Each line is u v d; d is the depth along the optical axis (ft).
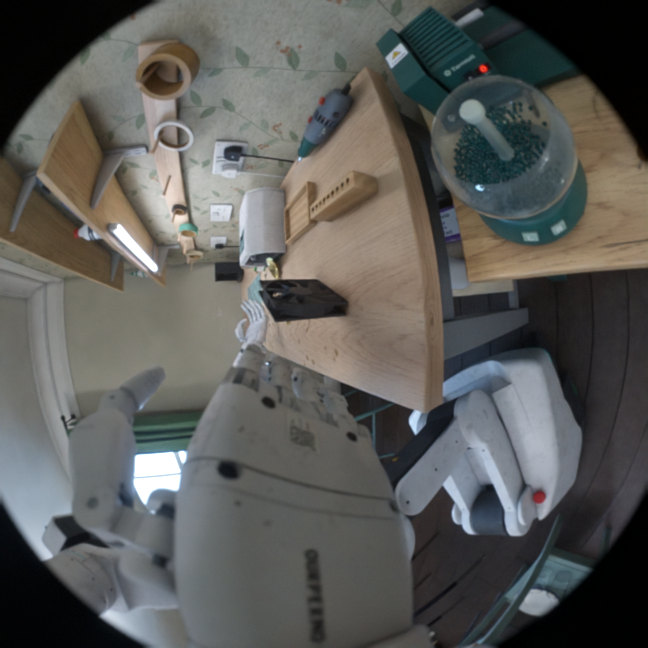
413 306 0.769
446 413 1.648
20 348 1.909
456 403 1.611
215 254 4.332
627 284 0.808
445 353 1.015
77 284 3.219
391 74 0.790
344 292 1.169
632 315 0.779
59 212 1.154
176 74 0.562
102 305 3.601
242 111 1.064
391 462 1.446
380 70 0.768
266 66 0.712
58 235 1.233
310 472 0.183
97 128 0.640
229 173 1.693
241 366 0.334
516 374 1.376
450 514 2.951
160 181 1.596
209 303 4.874
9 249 0.983
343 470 0.209
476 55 0.226
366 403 5.396
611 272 0.978
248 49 0.558
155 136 0.949
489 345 2.588
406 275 0.781
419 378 0.768
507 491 1.108
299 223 1.575
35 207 0.742
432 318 0.752
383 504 0.182
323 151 1.176
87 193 0.845
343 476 0.199
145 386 0.268
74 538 0.315
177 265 4.483
